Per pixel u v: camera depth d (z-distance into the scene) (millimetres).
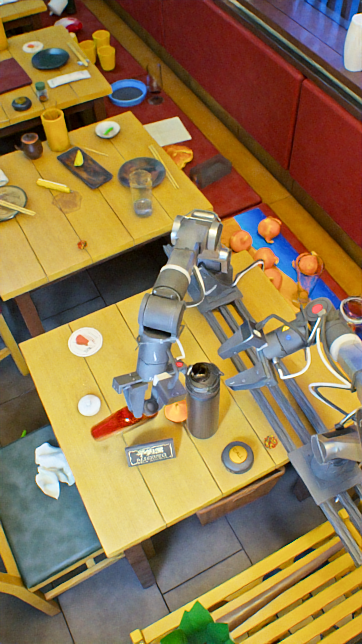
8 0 2602
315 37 1685
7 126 2117
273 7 1804
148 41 2882
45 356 1442
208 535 1837
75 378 1402
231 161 2334
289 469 1963
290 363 1413
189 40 2349
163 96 2562
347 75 1558
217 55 2186
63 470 1511
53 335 1480
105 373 1408
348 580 1336
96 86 2166
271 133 2063
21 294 1641
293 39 1699
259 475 1254
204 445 1290
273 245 1999
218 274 1439
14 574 1402
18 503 1471
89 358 1435
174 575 1766
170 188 1807
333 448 1063
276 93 1924
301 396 1339
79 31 2943
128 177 1829
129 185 1792
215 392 1122
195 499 1216
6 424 2089
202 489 1229
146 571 1553
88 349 1449
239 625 1277
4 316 2386
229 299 1504
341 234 2009
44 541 1412
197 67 2386
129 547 1287
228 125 2460
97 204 1771
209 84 2351
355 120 1630
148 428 1318
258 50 1913
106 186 1820
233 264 1611
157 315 941
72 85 2175
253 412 1336
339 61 1602
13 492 1489
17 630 1678
